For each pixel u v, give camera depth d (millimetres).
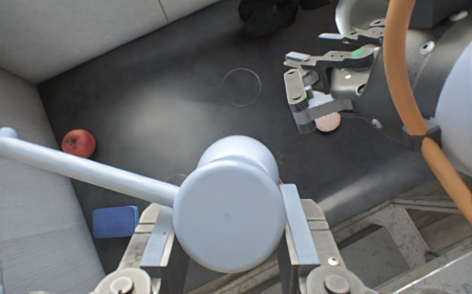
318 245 80
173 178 677
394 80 109
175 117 696
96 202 681
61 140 706
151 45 723
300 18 708
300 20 707
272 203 78
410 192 1519
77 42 655
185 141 686
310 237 77
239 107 689
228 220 78
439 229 1486
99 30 650
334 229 1386
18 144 86
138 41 727
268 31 676
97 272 637
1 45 575
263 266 1386
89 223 675
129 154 691
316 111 192
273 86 690
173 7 683
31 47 612
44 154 85
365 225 1369
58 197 623
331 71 220
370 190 646
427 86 128
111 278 67
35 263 486
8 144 86
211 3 730
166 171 680
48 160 84
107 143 698
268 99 687
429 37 133
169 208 91
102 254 664
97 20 620
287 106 682
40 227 533
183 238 79
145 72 715
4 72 634
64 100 719
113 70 721
